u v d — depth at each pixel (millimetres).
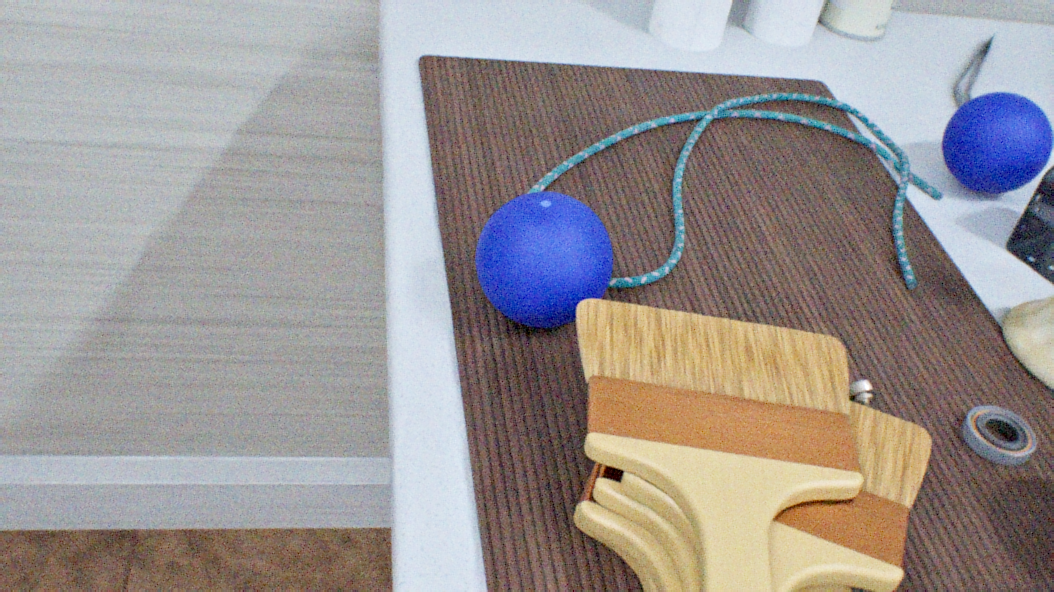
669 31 758
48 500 1197
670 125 663
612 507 386
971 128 629
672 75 718
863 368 505
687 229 575
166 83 895
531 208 461
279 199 985
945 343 529
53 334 1059
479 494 412
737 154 647
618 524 384
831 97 726
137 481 1196
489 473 421
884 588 361
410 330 486
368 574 1244
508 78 681
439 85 660
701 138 656
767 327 441
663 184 608
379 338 1113
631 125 656
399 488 416
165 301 1048
